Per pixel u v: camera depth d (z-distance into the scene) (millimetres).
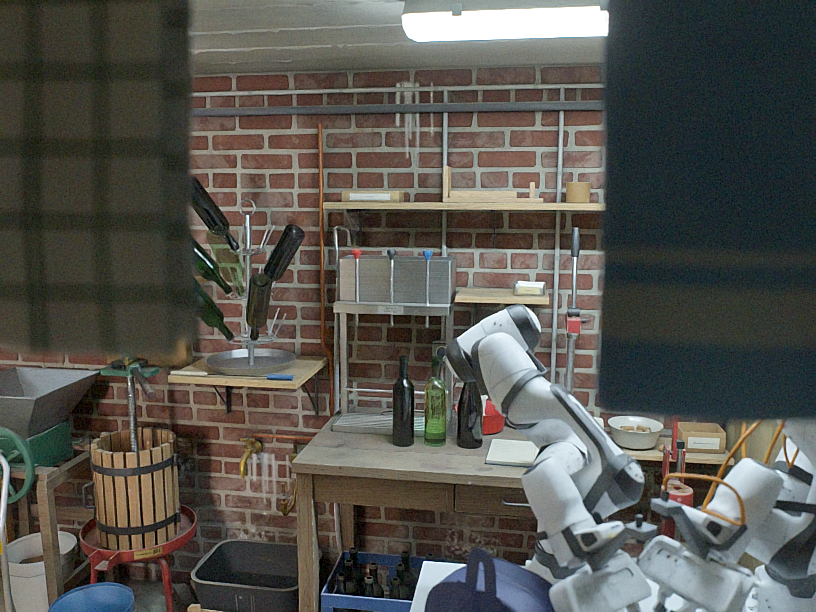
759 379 446
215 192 2825
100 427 3071
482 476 2142
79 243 519
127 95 496
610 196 442
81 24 491
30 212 509
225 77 2750
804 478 1442
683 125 430
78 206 513
